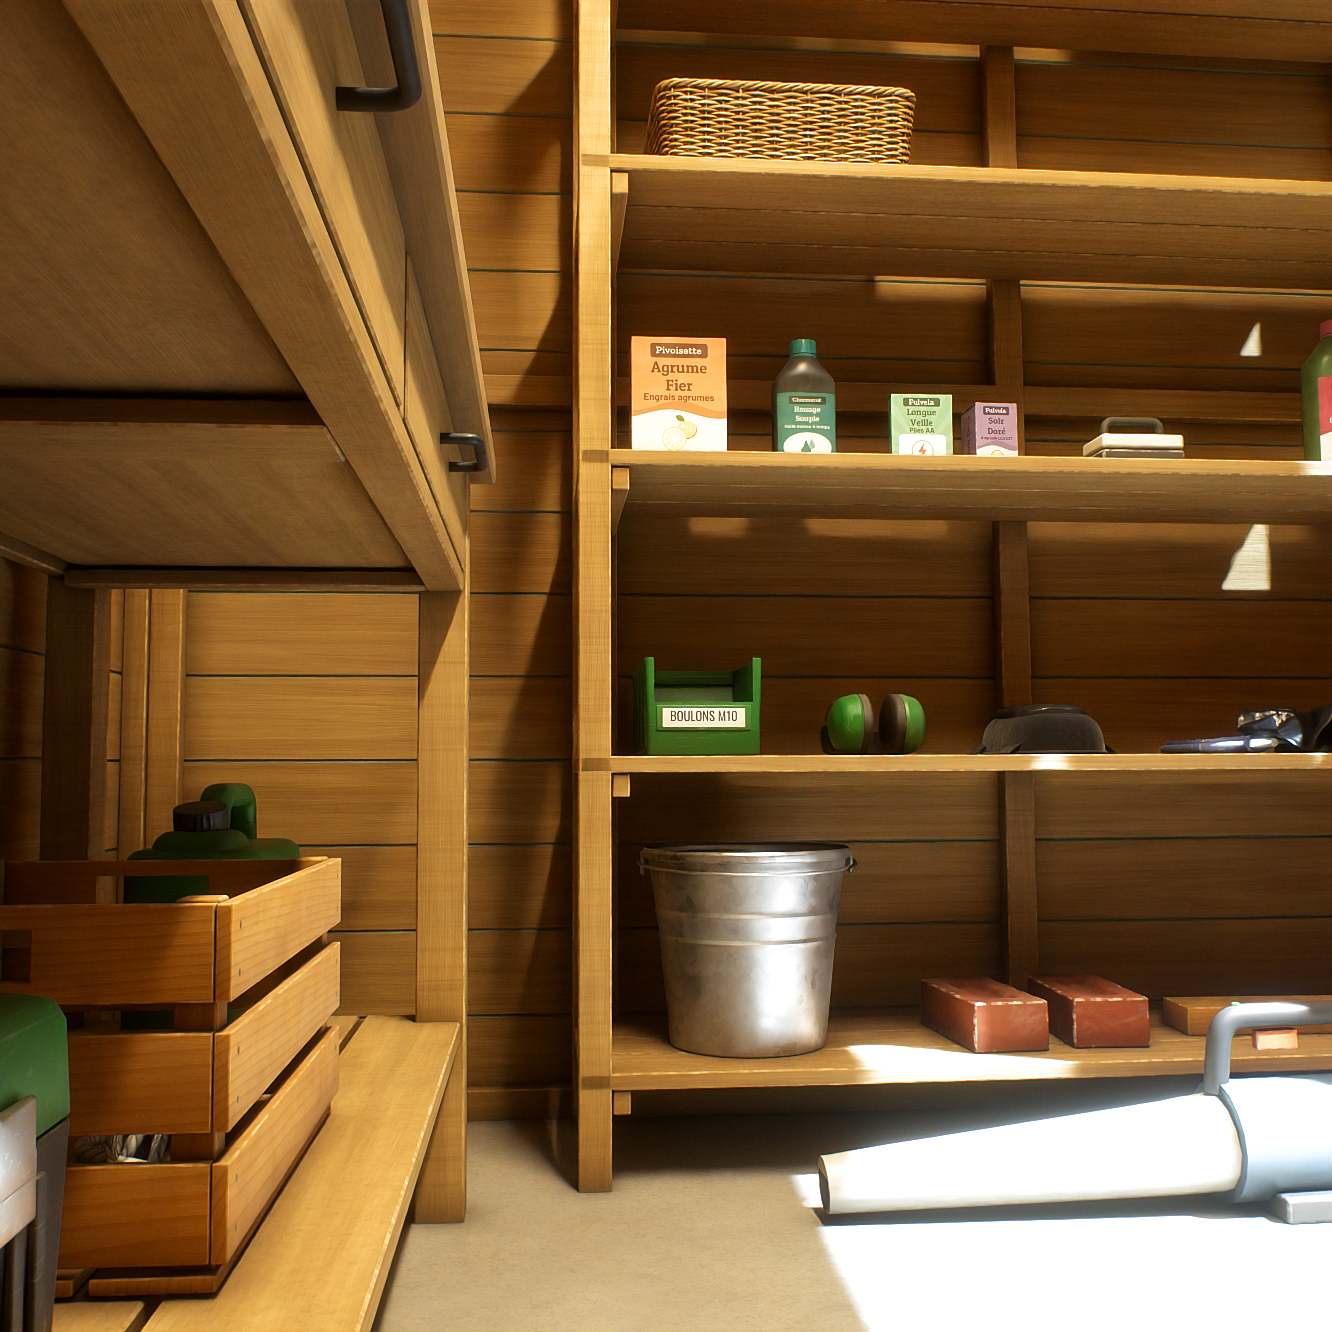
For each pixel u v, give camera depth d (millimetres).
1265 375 2181
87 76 447
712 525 2080
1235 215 1864
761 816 2052
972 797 2083
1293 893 2117
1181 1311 1244
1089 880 2090
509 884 2011
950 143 2164
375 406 773
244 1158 761
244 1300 715
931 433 1849
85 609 1521
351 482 1078
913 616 2097
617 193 1719
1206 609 2141
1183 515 2036
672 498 1895
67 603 1520
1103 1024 1760
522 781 2024
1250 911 2109
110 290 646
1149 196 1802
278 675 2006
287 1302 713
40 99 462
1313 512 2015
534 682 2038
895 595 2099
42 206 550
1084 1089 2030
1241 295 2188
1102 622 2124
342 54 595
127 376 786
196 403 817
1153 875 2099
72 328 701
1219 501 1930
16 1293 542
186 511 1192
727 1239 1449
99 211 555
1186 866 2105
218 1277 724
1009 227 1905
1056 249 1986
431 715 1546
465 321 1051
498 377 2036
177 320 690
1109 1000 1763
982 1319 1231
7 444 856
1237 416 2136
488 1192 1615
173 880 1213
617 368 2087
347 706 2010
